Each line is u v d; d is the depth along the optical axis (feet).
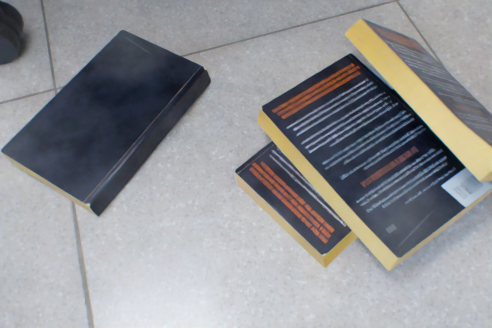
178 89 1.593
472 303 1.293
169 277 1.355
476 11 1.844
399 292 1.314
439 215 1.273
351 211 1.303
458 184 1.321
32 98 1.697
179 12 1.892
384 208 1.294
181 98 1.581
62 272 1.373
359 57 1.745
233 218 1.440
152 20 1.874
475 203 1.338
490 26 1.802
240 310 1.303
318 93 1.488
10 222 1.457
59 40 1.835
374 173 1.348
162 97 1.580
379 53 1.411
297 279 1.341
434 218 1.269
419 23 1.822
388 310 1.291
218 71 1.732
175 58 1.661
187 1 1.922
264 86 1.691
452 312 1.283
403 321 1.275
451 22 1.819
